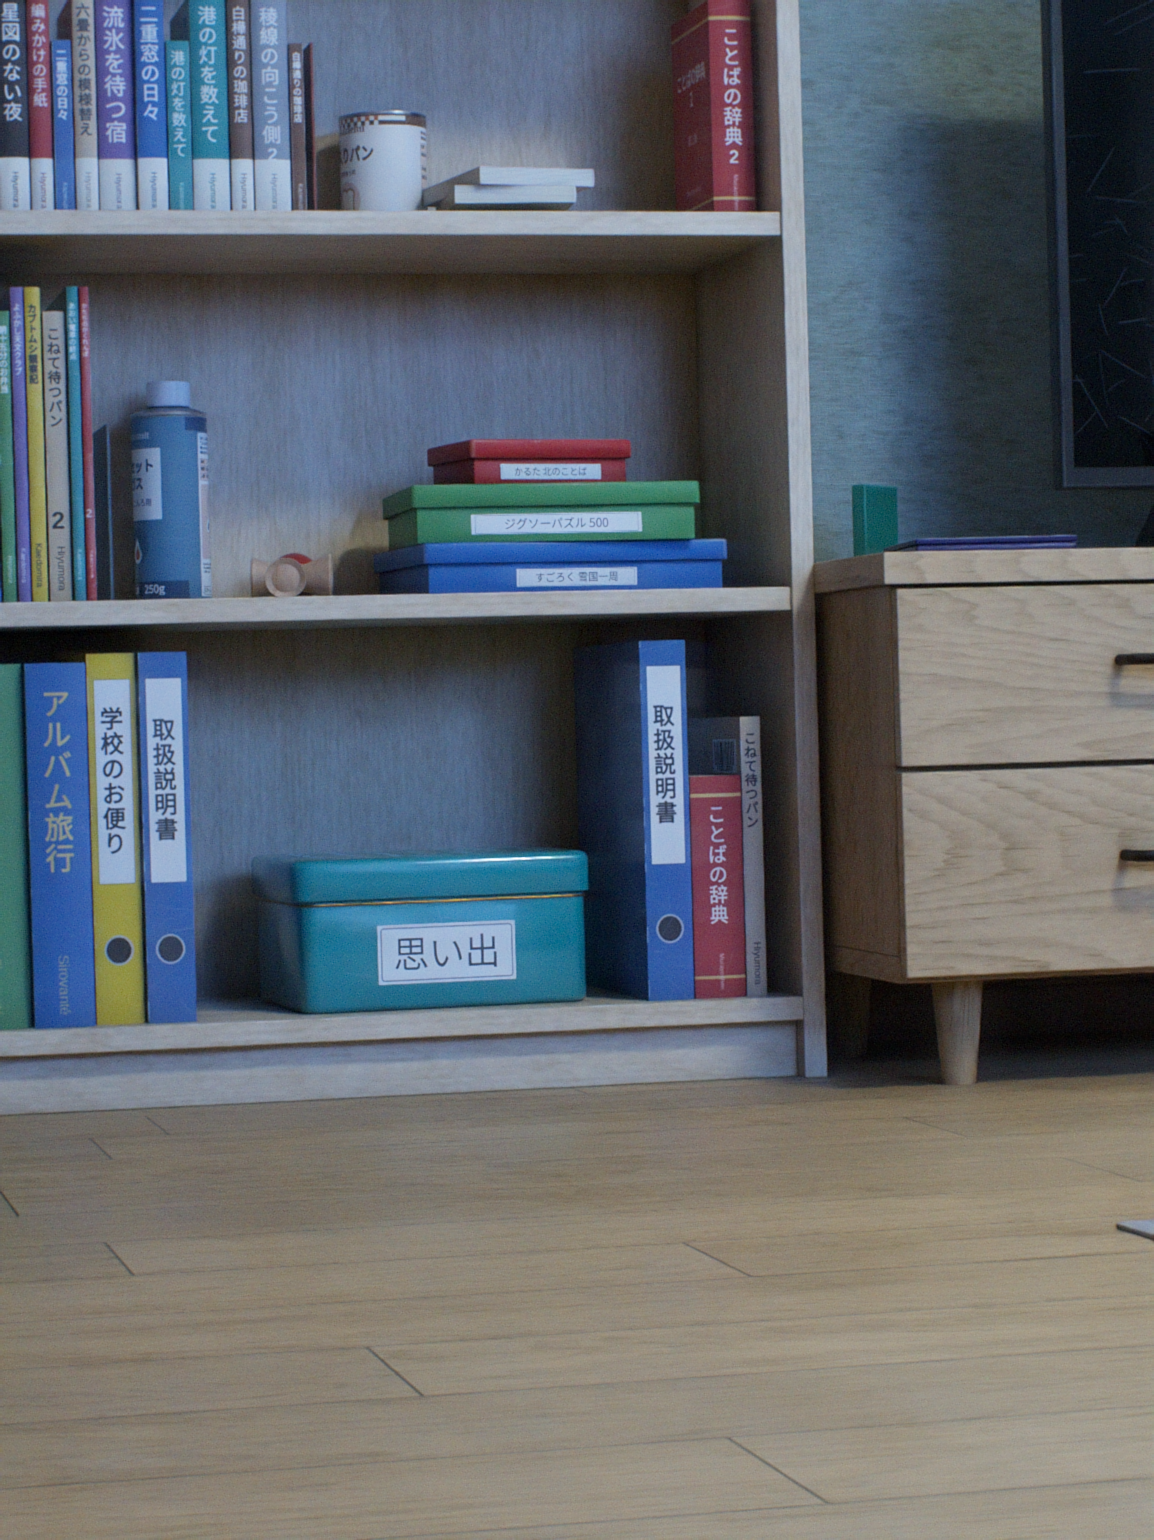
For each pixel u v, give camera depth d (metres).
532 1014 3.225
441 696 3.496
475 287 3.501
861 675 3.192
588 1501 1.541
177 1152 2.841
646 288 3.538
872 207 3.606
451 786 3.498
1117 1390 1.755
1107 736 3.142
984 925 3.118
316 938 3.222
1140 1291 2.047
